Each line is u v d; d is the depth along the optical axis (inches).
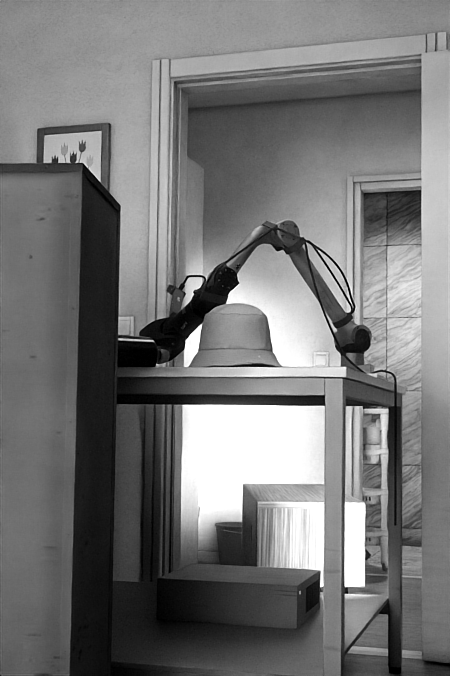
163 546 150.04
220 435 227.82
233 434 226.96
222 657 95.68
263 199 229.06
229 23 153.24
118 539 152.17
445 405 136.94
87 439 76.57
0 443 72.98
